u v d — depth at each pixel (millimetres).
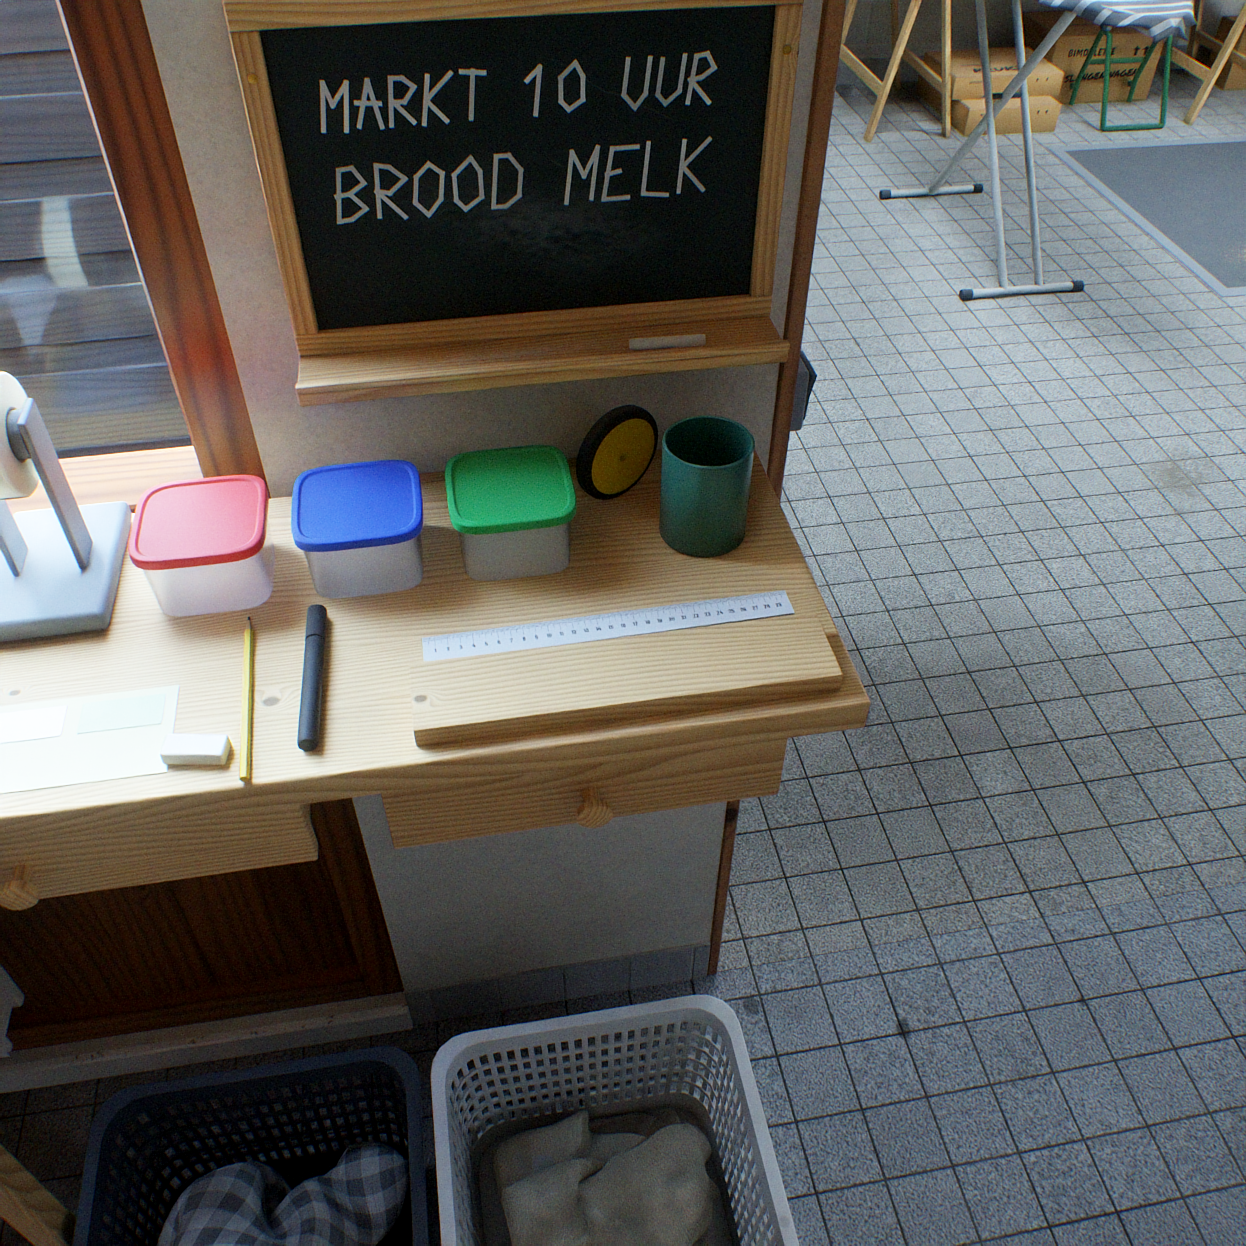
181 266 884
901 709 2243
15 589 886
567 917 1626
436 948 1622
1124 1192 1579
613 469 980
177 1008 1649
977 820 2048
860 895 1932
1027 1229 1544
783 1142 1630
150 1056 1667
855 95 4782
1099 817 2053
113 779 777
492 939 1632
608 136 842
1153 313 3425
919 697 2266
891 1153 1619
